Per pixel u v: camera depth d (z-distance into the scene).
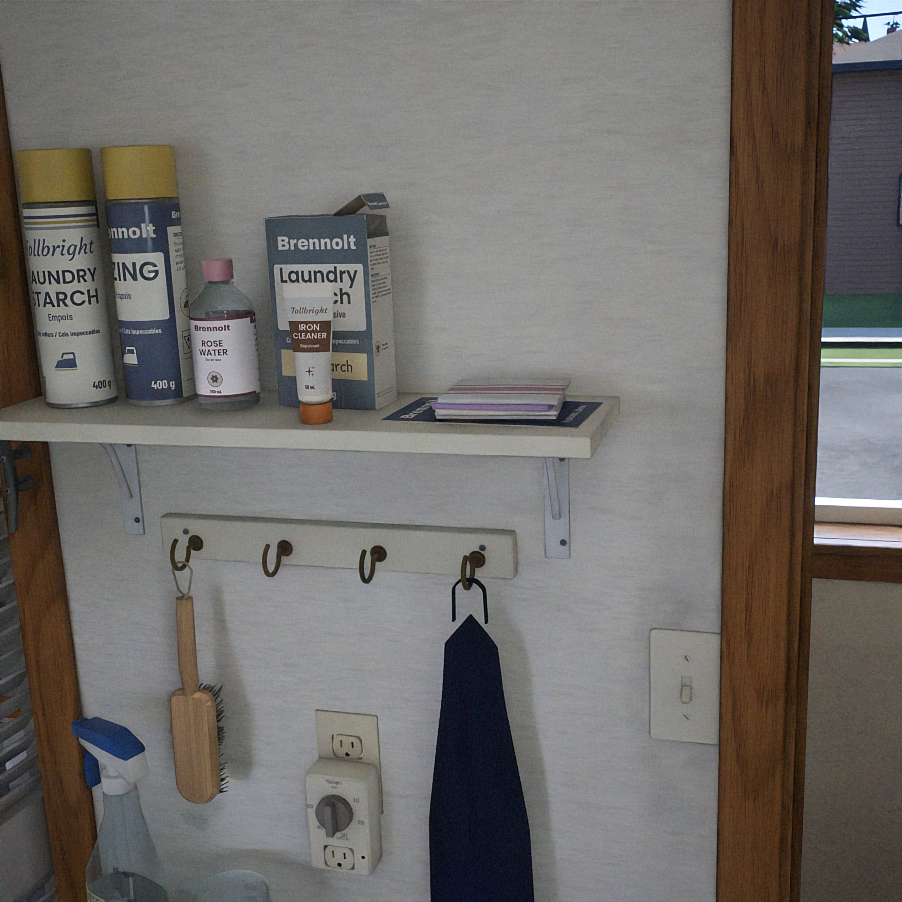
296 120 1.062
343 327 1.006
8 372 1.198
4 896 1.314
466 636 1.075
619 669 1.104
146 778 1.295
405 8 1.010
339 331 1.008
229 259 1.026
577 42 0.976
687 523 1.050
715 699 1.078
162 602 1.232
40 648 1.274
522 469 1.082
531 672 1.130
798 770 1.117
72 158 1.035
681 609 1.072
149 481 1.200
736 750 1.074
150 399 1.075
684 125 0.968
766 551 1.021
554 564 1.096
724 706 1.067
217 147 1.090
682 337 1.011
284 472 1.153
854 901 2.485
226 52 1.065
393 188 1.052
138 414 1.040
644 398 1.034
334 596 1.171
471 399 0.936
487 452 0.912
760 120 0.937
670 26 0.953
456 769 1.093
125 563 1.233
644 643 1.090
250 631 1.210
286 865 1.270
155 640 1.246
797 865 1.141
